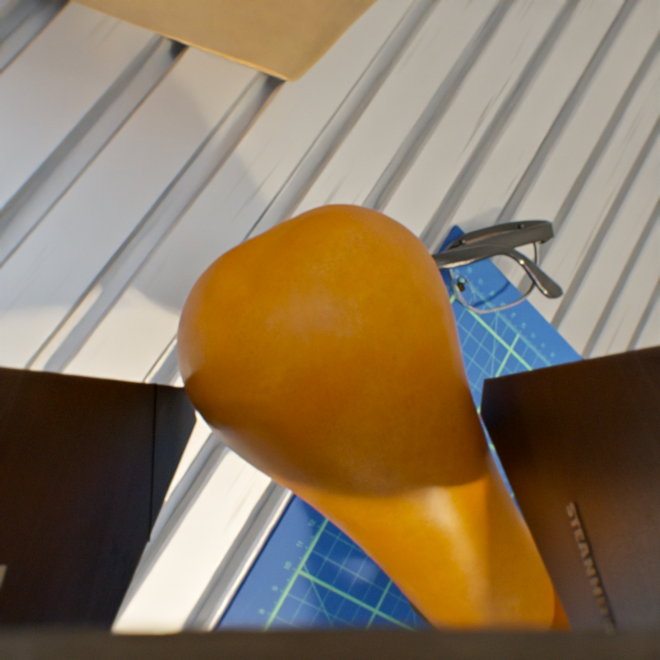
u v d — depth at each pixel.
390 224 0.101
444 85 0.250
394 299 0.088
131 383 0.088
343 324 0.084
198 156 0.195
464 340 0.244
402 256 0.094
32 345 0.162
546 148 0.277
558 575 0.079
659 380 0.051
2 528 0.055
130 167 0.173
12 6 0.157
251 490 0.199
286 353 0.085
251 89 0.204
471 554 0.099
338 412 0.087
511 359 0.260
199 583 0.190
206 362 0.091
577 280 0.293
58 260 0.164
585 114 0.282
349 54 0.211
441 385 0.094
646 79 0.306
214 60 0.185
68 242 0.165
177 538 0.186
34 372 0.061
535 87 0.263
